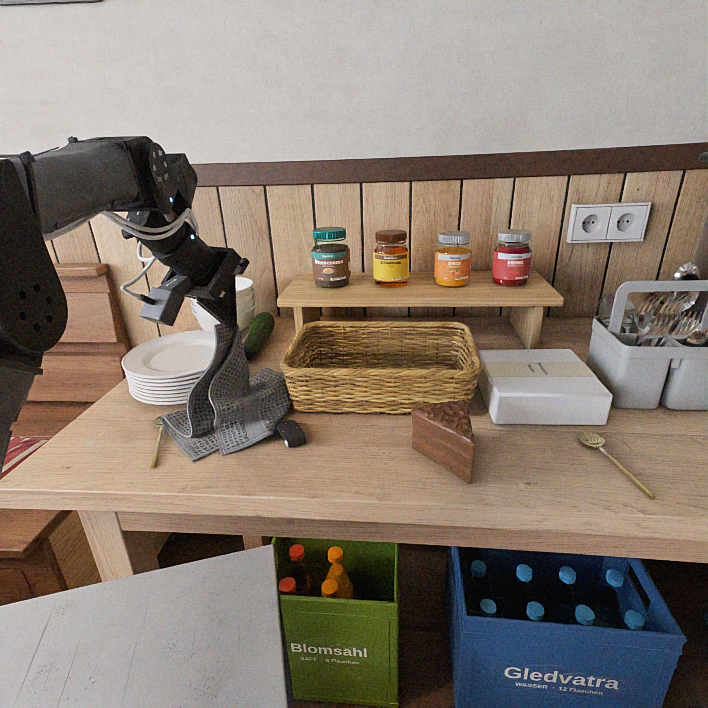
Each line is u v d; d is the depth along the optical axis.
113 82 1.009
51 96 1.034
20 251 0.303
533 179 1.004
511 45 0.912
